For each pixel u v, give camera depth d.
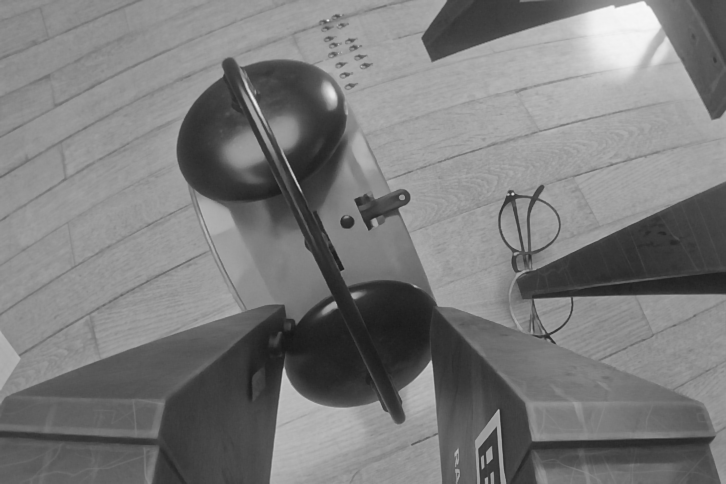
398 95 0.447
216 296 0.417
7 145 0.429
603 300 0.430
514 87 0.453
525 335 0.103
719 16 0.116
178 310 0.414
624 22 0.475
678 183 0.449
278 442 0.405
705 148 0.457
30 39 0.446
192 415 0.065
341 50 0.452
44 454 0.052
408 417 0.412
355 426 0.409
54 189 0.424
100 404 0.054
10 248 0.415
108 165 0.429
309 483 0.402
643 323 0.429
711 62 0.130
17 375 0.401
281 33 0.453
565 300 0.428
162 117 0.437
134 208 0.424
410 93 0.447
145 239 0.421
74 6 0.453
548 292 0.149
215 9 0.456
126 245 0.420
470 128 0.445
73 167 0.428
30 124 0.433
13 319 0.407
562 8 0.147
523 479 0.060
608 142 0.450
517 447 0.062
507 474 0.066
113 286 0.415
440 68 0.453
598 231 0.437
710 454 0.059
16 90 0.437
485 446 0.078
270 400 0.122
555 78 0.457
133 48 0.447
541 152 0.445
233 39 0.451
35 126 0.432
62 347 0.406
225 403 0.082
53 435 0.052
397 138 0.441
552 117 0.451
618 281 0.128
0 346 0.403
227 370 0.083
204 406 0.070
